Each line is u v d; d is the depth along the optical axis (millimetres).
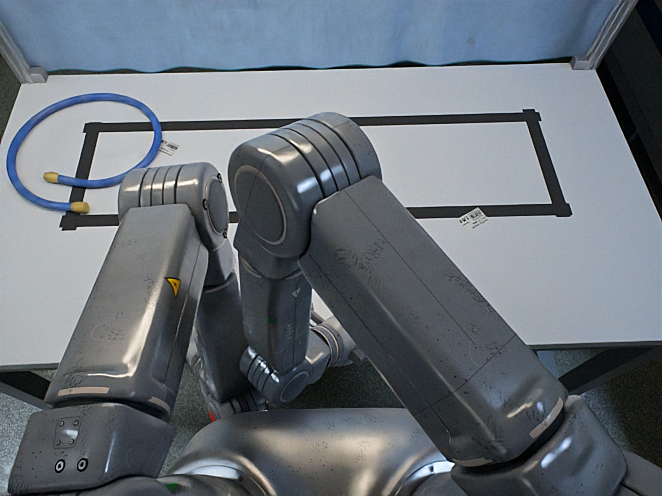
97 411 339
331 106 1191
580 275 975
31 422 354
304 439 522
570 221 1036
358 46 1211
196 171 505
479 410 306
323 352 645
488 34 1201
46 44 1179
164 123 1162
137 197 501
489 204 1056
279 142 355
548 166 1105
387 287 329
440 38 1190
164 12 1120
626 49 2159
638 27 2079
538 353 1505
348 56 1234
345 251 338
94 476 318
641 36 2062
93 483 316
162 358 399
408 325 322
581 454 306
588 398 1661
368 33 1177
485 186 1079
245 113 1179
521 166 1105
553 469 295
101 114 1175
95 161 1107
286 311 505
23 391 1090
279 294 477
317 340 658
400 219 362
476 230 1024
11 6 1087
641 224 1033
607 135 1150
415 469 489
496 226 1029
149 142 1134
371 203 361
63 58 1216
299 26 1155
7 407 1639
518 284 965
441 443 342
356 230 344
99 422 335
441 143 1137
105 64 1228
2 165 1100
